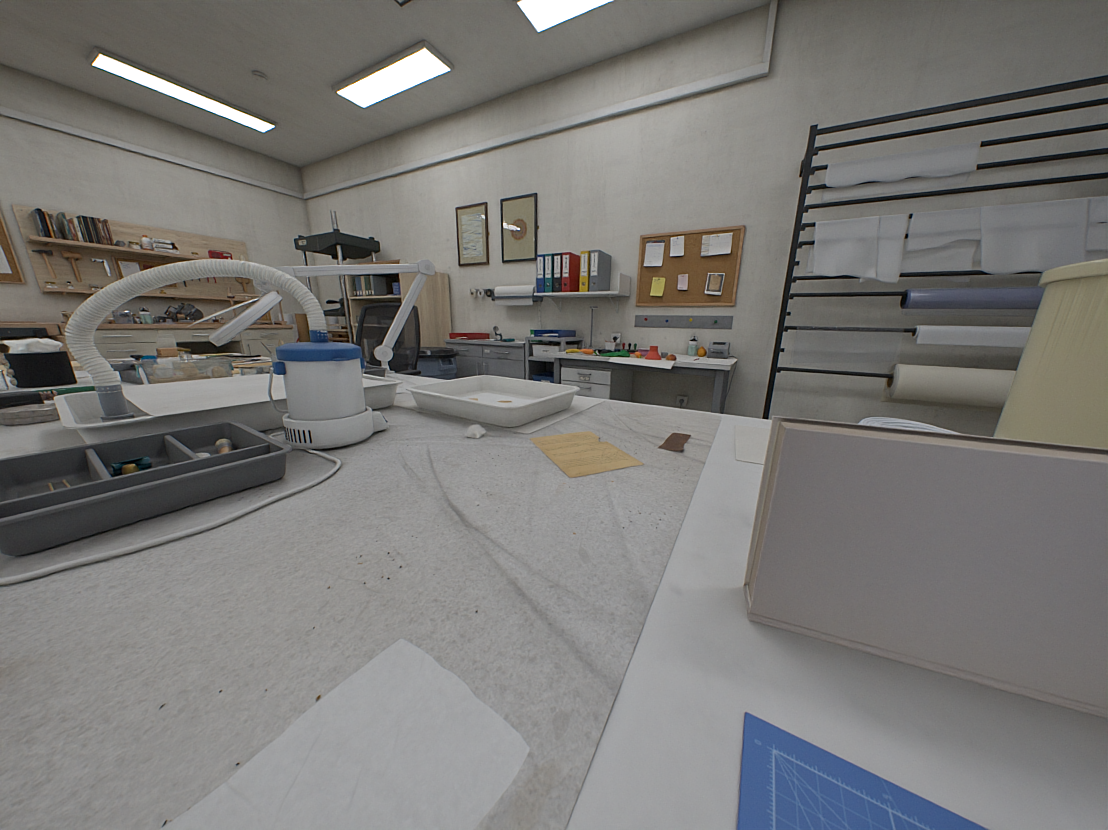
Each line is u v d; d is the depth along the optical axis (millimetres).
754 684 227
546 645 250
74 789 168
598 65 2716
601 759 186
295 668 230
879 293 1962
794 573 255
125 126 3402
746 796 170
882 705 216
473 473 534
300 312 4948
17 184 2949
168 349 1925
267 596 289
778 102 2261
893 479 217
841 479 228
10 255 2960
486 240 3528
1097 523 188
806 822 161
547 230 3214
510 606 284
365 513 417
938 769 184
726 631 267
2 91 2832
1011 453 195
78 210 3234
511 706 210
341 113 3455
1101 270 369
